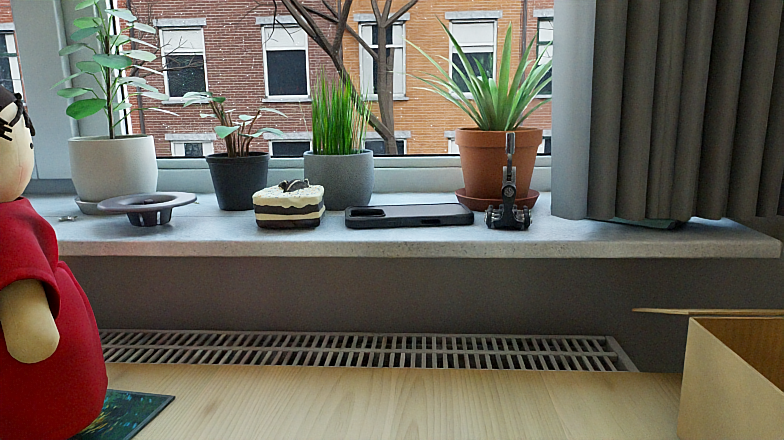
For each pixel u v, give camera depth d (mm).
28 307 374
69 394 412
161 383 560
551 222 661
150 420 494
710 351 408
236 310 758
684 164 581
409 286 734
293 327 758
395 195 854
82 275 762
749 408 360
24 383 389
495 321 737
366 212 685
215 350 680
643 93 566
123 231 651
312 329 757
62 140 881
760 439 348
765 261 695
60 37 849
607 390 534
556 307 727
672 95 574
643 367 738
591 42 570
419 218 647
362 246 595
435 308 738
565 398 521
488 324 738
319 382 557
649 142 588
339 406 514
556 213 618
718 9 562
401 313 743
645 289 713
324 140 755
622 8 554
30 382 391
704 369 416
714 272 702
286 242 600
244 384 555
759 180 578
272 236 616
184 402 524
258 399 528
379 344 707
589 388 538
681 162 584
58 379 405
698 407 426
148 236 625
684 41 567
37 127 879
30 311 373
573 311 726
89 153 718
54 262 417
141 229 659
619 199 606
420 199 819
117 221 704
